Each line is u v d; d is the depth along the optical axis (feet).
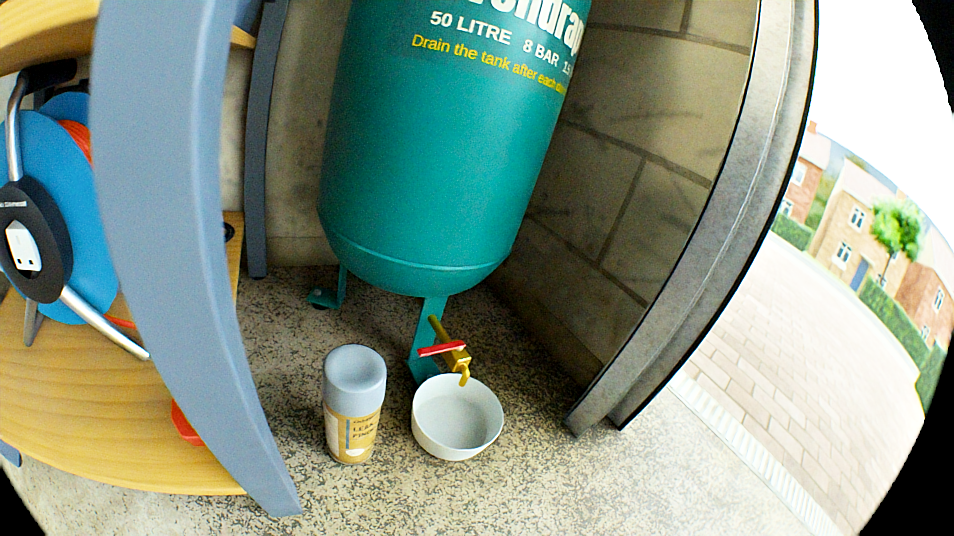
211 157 0.284
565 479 1.179
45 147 0.306
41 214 0.305
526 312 2.284
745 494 0.882
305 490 0.888
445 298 1.518
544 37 0.906
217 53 0.231
